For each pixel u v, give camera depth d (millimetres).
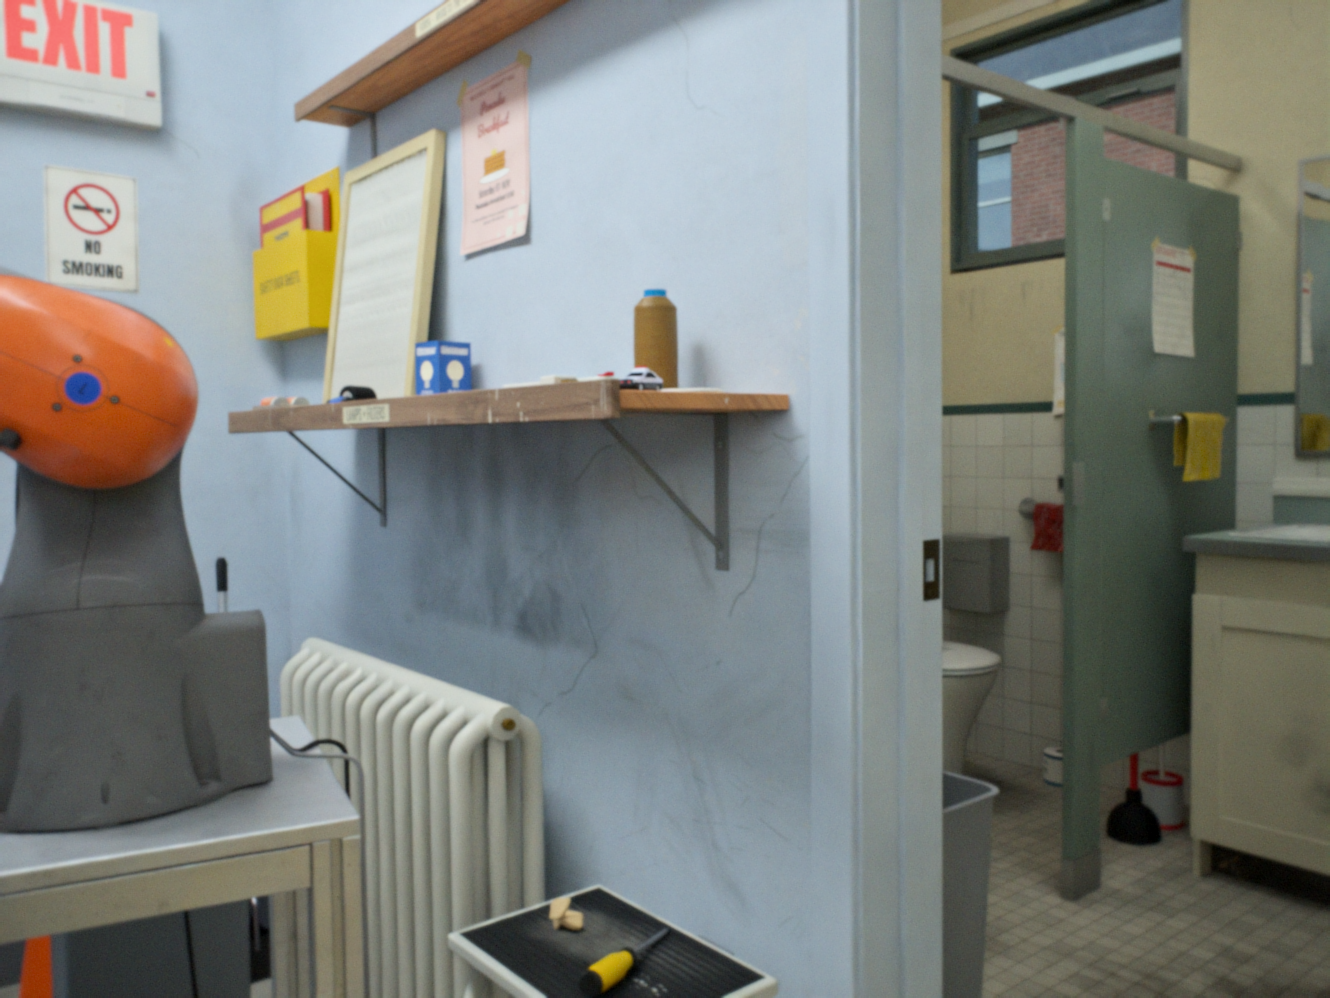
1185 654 2921
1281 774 2554
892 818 1249
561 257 1642
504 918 1408
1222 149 3092
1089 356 2569
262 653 1009
